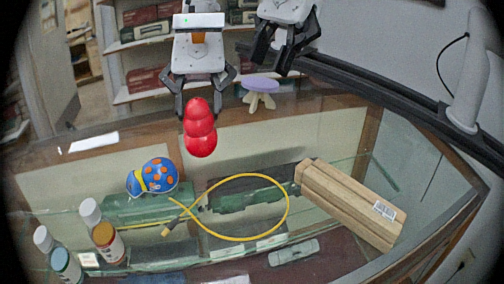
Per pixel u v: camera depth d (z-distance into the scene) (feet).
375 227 0.926
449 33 2.373
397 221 0.908
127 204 1.740
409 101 1.885
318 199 1.146
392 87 2.208
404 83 3.598
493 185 1.918
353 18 4.616
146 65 6.140
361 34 4.493
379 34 3.958
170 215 1.866
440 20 2.471
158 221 1.863
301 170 1.202
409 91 2.079
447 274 2.706
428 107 1.984
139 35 5.015
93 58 10.791
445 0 2.244
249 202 2.065
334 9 5.223
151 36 5.140
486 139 1.510
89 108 8.983
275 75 6.428
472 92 1.356
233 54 6.831
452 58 2.442
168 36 5.062
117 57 5.690
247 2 5.817
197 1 1.353
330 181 1.101
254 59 1.290
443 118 1.644
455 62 2.402
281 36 2.673
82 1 10.179
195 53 1.332
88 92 10.476
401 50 3.495
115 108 6.396
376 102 2.072
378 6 3.764
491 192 1.952
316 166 1.189
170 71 1.363
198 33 1.269
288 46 1.105
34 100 5.006
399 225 0.878
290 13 1.050
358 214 0.981
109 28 5.215
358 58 4.781
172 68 1.292
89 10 10.721
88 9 10.654
